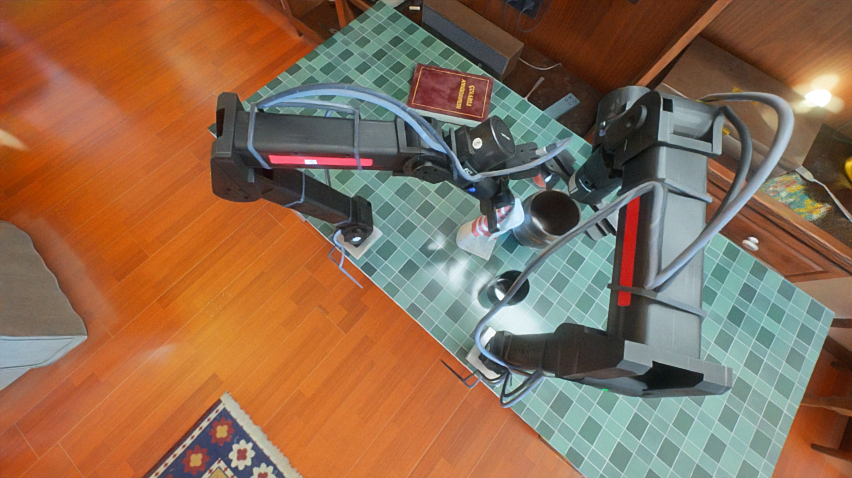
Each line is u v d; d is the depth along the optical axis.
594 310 0.704
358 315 1.357
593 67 1.159
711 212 0.893
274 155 0.338
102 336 1.288
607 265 0.739
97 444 1.170
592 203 0.446
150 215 1.461
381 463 1.188
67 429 1.181
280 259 1.421
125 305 1.330
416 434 1.224
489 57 1.102
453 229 0.752
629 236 0.278
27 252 1.299
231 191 0.376
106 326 1.301
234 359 1.281
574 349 0.290
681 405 0.649
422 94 0.834
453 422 1.242
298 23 1.694
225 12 1.884
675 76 0.793
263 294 1.369
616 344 0.236
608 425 0.632
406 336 1.338
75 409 1.202
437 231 0.749
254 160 0.344
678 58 0.831
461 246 0.735
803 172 0.790
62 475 1.136
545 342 0.380
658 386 0.280
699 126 0.273
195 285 1.369
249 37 1.830
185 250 1.416
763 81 0.800
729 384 0.222
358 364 1.295
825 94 0.780
